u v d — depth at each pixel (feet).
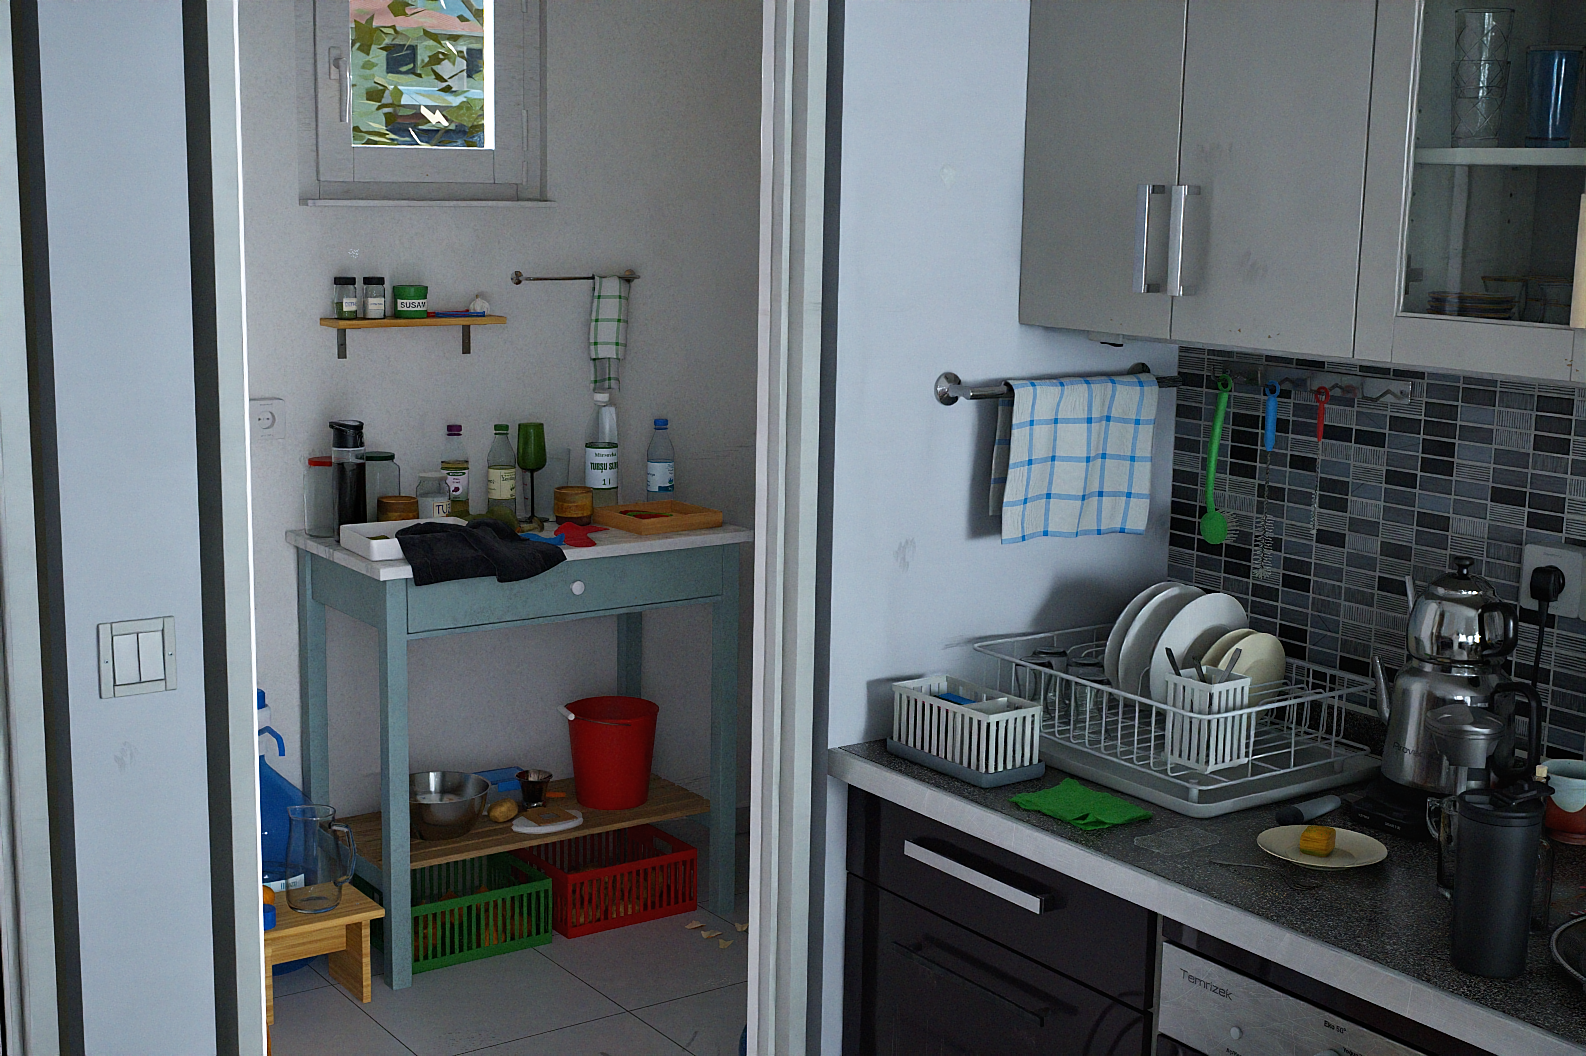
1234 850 7.993
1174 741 8.608
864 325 9.046
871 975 9.373
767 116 8.936
